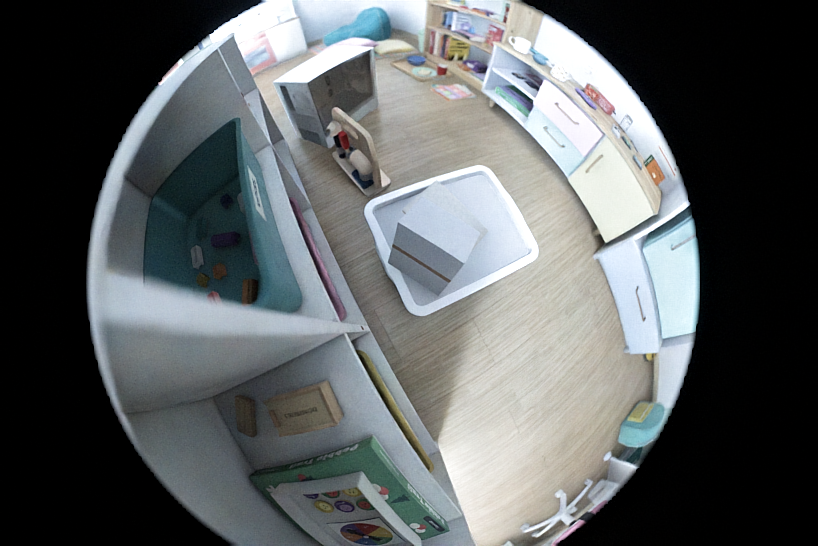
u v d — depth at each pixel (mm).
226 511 128
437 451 612
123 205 167
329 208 873
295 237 389
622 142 401
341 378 340
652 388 608
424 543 212
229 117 300
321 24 1087
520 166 915
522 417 692
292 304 318
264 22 648
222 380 205
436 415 711
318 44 1363
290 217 398
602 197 631
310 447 313
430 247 442
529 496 580
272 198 409
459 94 1026
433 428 701
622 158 409
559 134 671
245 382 337
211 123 278
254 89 535
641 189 383
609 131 405
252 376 311
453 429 697
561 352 738
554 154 777
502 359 745
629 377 671
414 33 1241
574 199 882
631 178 414
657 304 449
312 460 280
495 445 672
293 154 946
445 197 611
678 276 266
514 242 617
